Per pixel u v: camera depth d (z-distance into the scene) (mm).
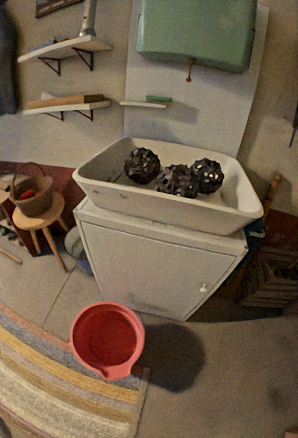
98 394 478
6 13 233
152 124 576
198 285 504
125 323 776
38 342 608
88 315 631
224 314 859
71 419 345
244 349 683
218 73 406
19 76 498
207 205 311
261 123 489
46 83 527
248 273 904
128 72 461
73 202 973
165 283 537
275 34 259
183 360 655
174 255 427
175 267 462
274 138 506
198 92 466
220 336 754
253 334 747
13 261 949
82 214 407
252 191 381
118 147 565
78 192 911
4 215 859
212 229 372
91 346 659
